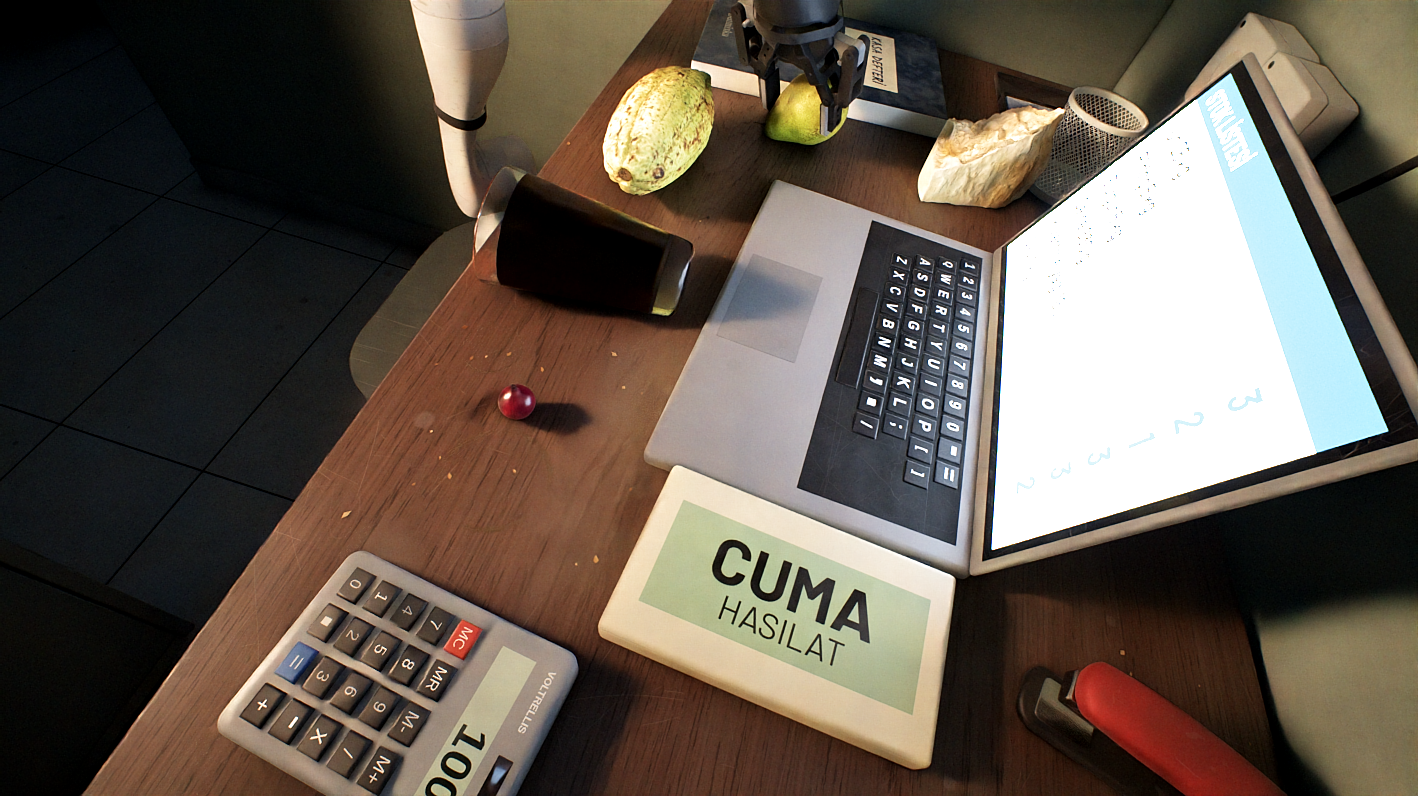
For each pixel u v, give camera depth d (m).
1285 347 0.267
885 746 0.308
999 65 0.861
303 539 0.341
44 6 1.833
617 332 0.463
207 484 1.085
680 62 0.709
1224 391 0.283
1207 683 0.375
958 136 0.605
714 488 0.376
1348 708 0.338
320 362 1.266
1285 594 0.395
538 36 0.996
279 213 1.486
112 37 1.793
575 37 0.983
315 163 1.355
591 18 0.952
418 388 0.409
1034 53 0.837
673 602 0.333
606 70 1.015
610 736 0.310
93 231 1.368
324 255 1.432
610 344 0.455
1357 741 0.328
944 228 0.602
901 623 0.345
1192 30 0.691
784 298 0.488
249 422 1.166
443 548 0.351
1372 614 0.340
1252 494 0.249
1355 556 0.358
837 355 0.462
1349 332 0.246
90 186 1.444
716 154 0.614
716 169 0.599
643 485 0.394
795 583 0.350
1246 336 0.287
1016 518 0.362
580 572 0.356
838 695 0.318
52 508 1.019
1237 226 0.326
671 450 0.394
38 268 1.289
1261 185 0.325
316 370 1.253
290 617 0.318
